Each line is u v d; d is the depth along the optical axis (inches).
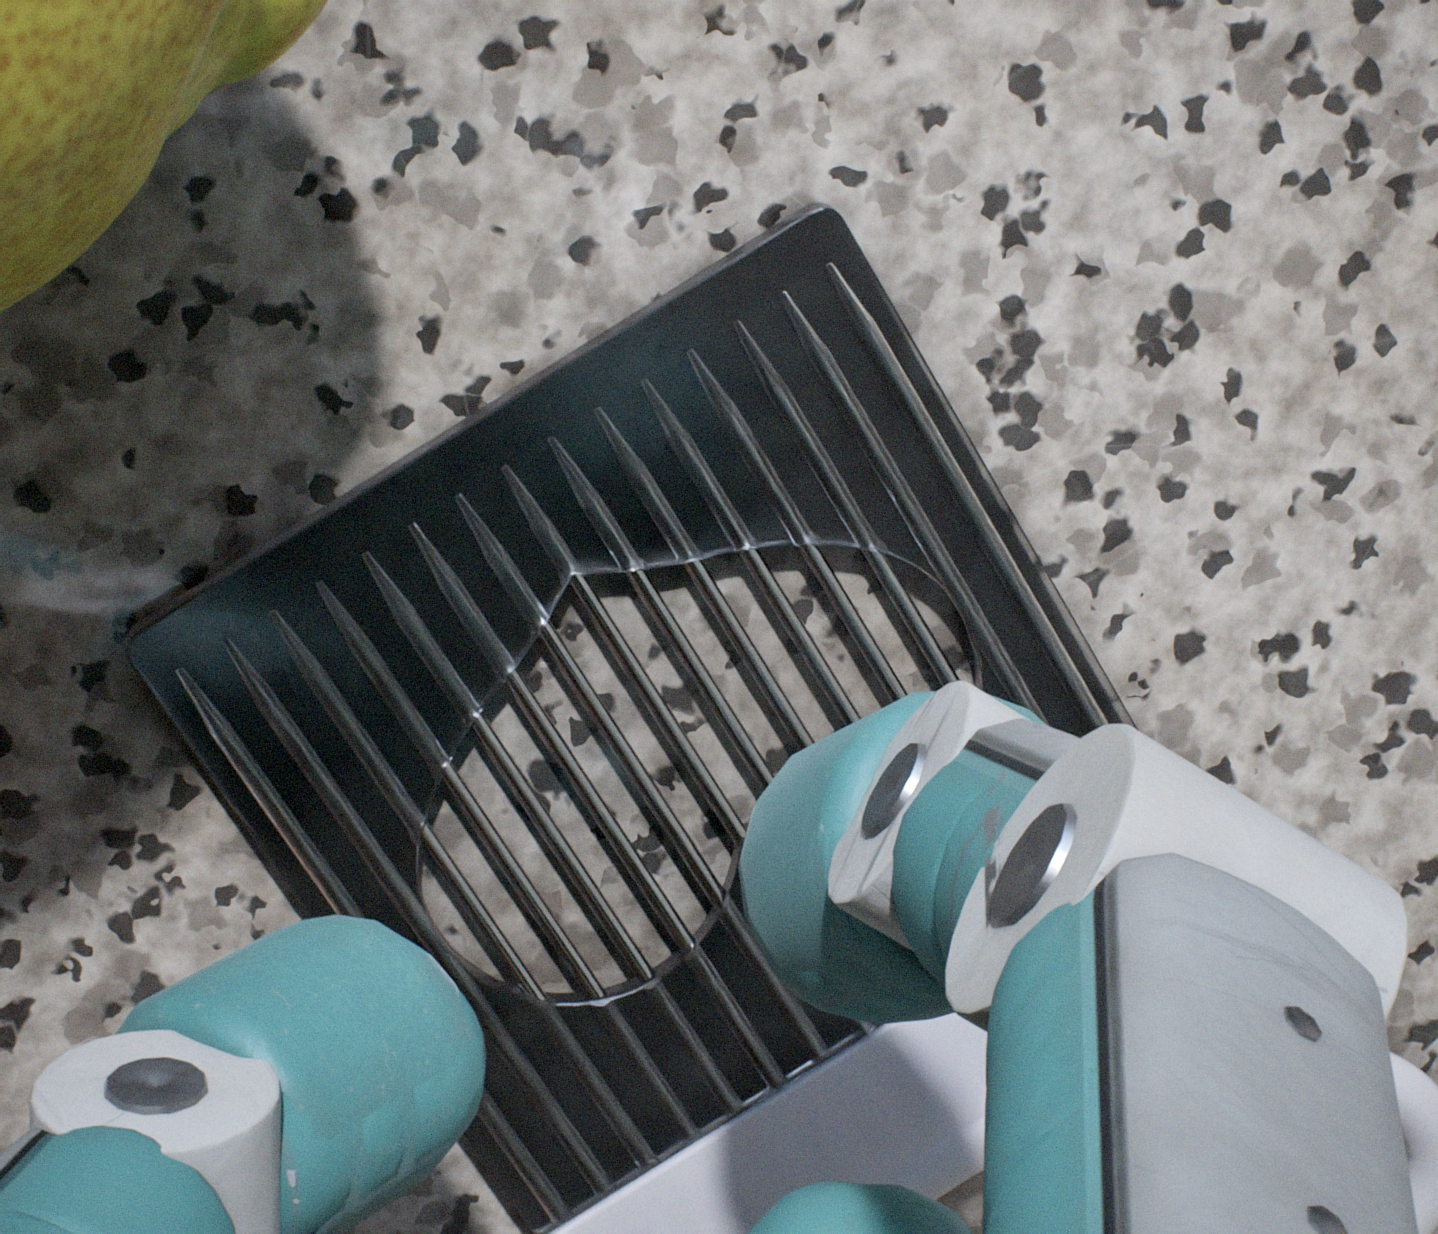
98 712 10.39
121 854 10.56
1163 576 10.99
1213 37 10.44
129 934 10.65
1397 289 10.83
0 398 10.02
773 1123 11.14
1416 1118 11.58
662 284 10.33
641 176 10.21
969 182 10.42
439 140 10.04
